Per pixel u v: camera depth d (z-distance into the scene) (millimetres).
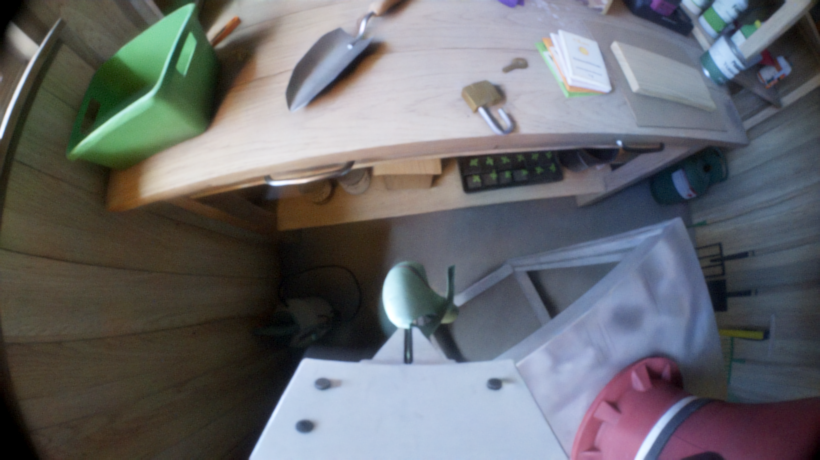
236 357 678
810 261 392
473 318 1128
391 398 83
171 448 297
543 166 963
